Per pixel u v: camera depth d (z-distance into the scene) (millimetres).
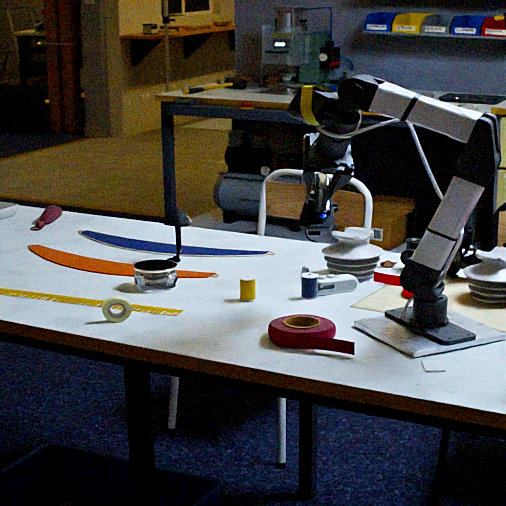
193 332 2082
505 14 4181
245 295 2253
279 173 3333
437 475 2802
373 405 1854
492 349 1978
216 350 1989
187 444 3210
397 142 5144
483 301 2236
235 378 1931
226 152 5101
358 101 1920
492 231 2983
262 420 3371
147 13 8389
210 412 3432
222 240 2728
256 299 2269
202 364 1956
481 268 2224
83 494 2762
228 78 5061
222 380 1989
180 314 2184
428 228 1976
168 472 2617
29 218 2968
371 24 4790
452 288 2329
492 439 3215
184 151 7792
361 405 1865
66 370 3779
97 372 3761
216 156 7594
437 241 1976
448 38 4850
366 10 5013
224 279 2410
